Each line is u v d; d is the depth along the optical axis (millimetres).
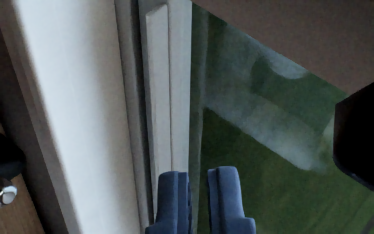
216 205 194
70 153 532
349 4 118
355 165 70
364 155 69
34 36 410
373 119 68
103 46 482
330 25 119
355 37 117
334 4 120
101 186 617
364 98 70
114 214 682
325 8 120
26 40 409
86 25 450
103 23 465
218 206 194
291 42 125
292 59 127
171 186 207
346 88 121
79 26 444
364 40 116
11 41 483
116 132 579
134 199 704
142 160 628
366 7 117
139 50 500
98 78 502
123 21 473
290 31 124
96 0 443
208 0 136
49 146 522
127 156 627
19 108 624
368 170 70
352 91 120
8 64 561
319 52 121
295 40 124
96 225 659
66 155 529
